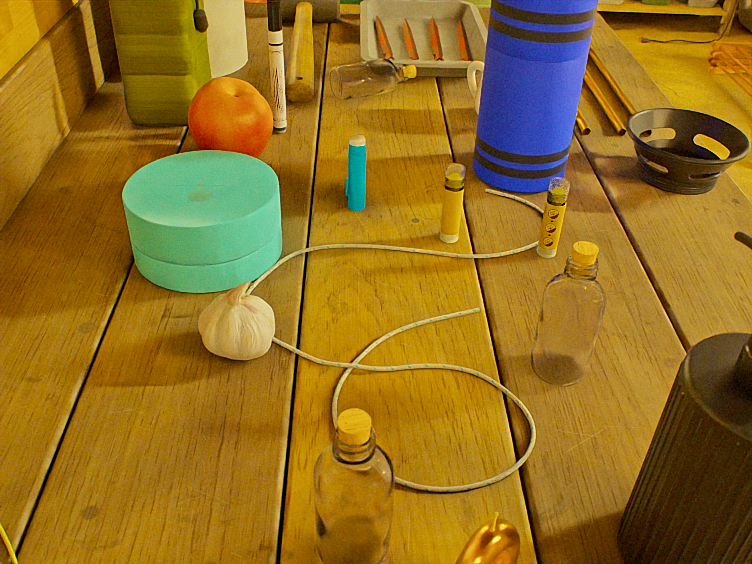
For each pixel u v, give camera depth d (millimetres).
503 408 485
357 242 631
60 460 440
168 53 745
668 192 714
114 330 533
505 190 705
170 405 478
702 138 2692
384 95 876
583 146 791
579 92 664
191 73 761
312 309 559
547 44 614
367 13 1039
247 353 493
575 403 489
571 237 646
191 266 554
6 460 438
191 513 414
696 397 316
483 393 494
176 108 780
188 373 501
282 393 489
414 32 1044
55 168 718
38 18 710
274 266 595
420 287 584
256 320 494
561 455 454
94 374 498
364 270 599
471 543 323
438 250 625
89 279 580
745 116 2863
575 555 399
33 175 691
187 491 425
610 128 824
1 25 631
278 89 757
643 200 701
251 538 402
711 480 321
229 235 546
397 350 525
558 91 642
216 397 484
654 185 721
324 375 504
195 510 415
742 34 3658
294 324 545
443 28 1061
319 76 917
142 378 496
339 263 606
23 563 385
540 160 681
